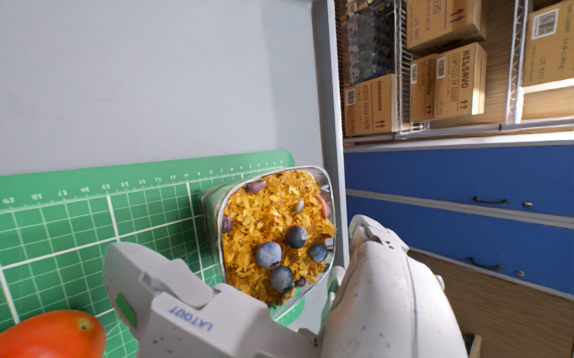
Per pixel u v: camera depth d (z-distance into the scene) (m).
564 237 0.732
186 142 0.166
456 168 0.928
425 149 1.007
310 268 0.150
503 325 1.266
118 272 0.079
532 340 1.179
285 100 0.228
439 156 0.968
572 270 0.733
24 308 0.116
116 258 0.082
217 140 0.182
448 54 0.917
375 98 1.208
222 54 0.180
